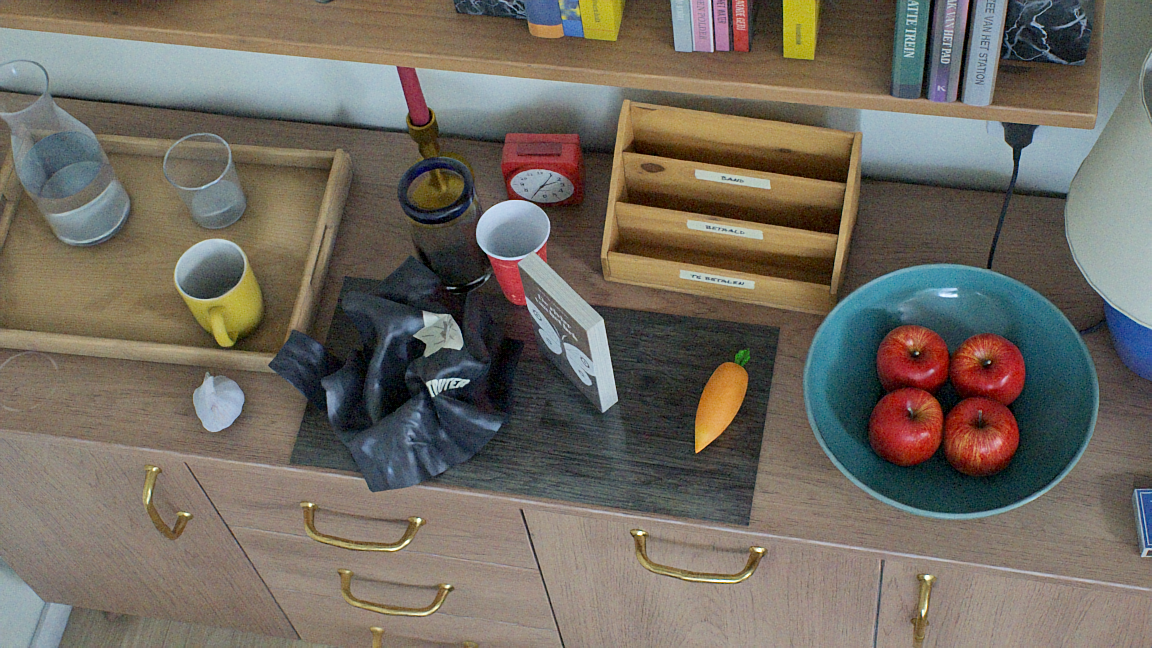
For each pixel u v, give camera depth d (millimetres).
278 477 2037
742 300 2018
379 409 1963
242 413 2020
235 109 2240
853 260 2036
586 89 2062
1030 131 1875
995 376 1853
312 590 2346
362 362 2010
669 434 1948
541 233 2004
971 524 1864
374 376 1964
